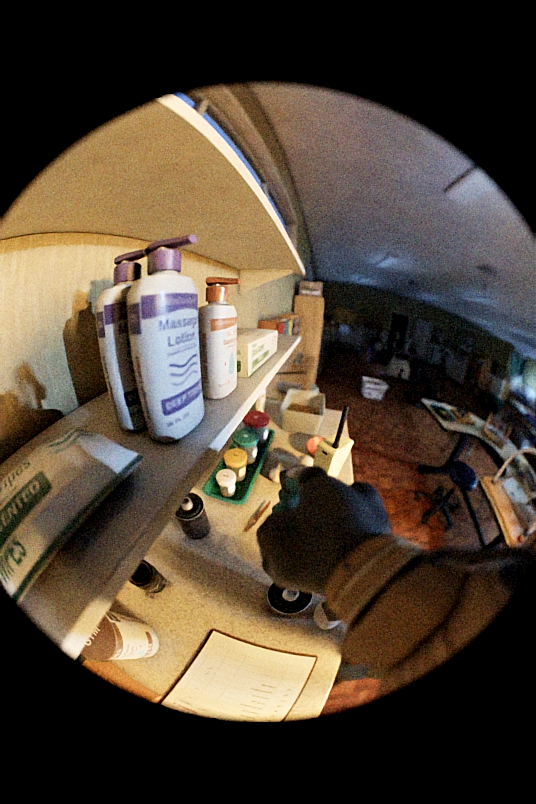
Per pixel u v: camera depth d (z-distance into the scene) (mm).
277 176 821
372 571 58
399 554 59
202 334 243
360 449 2121
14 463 99
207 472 638
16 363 114
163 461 168
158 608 222
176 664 99
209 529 433
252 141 420
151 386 158
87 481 95
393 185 815
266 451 718
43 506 57
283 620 236
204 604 259
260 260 566
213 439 205
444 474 1593
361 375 4646
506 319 2463
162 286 130
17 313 95
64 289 163
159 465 163
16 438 120
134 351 146
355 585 59
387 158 465
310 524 102
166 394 168
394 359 4404
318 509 103
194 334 185
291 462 703
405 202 1012
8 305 75
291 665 125
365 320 8478
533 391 3690
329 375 4447
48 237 87
